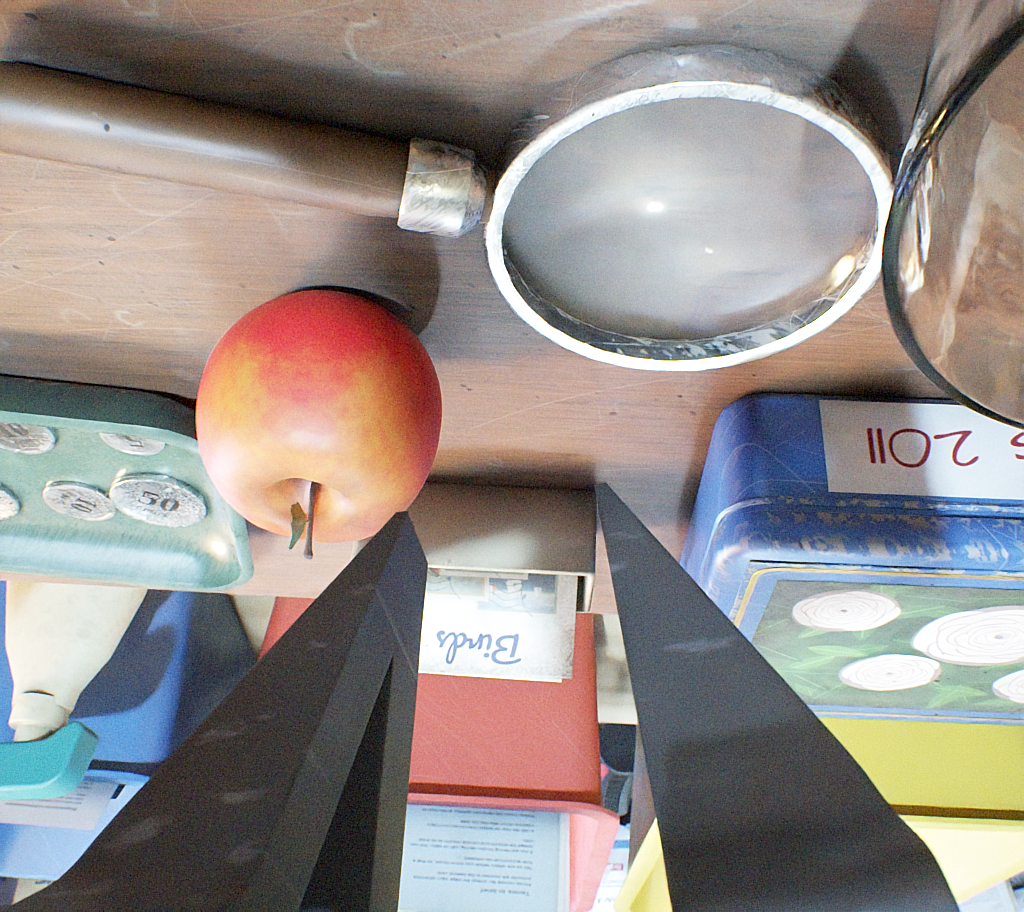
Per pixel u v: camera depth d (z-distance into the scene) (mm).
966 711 361
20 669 687
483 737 797
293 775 105
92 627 694
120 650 824
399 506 267
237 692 117
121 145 217
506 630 359
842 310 257
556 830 758
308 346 247
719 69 205
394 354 255
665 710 102
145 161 220
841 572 281
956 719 369
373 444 247
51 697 676
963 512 280
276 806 102
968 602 292
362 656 123
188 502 361
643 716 102
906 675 338
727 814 91
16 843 1107
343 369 245
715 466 305
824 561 279
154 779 108
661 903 1088
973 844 906
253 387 244
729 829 89
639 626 113
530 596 358
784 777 93
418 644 142
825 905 75
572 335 272
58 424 301
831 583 287
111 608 703
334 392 243
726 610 306
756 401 299
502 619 359
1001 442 290
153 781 108
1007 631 307
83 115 214
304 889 105
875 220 238
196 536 384
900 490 283
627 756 2503
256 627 1054
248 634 1070
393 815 129
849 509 281
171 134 218
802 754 95
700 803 92
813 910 75
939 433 292
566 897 719
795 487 284
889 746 788
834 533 275
